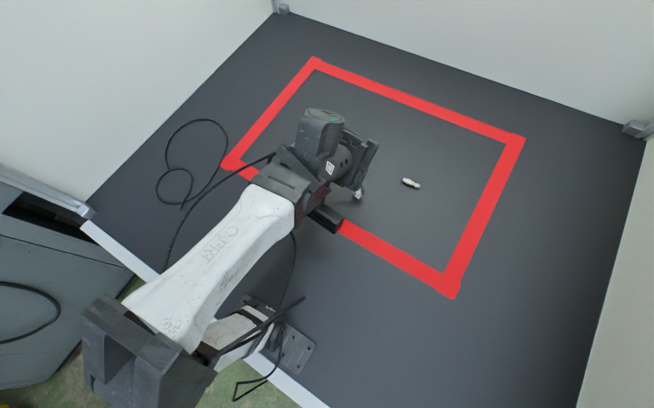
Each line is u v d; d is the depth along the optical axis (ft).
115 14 2.194
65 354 4.040
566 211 2.257
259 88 3.060
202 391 0.966
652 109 2.314
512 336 1.944
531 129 2.582
